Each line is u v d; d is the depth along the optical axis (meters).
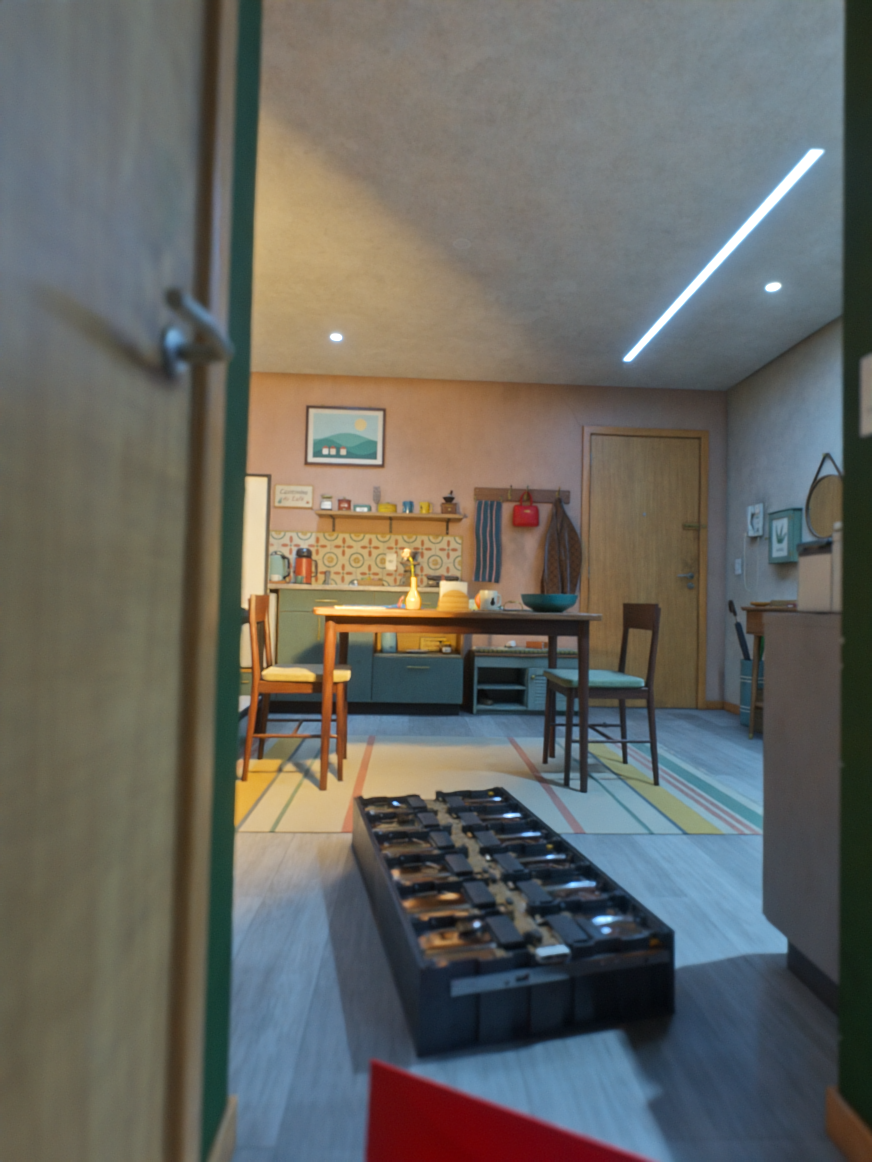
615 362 4.328
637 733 3.841
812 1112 0.976
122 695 0.531
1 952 0.378
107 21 0.477
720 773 2.959
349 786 2.603
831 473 3.647
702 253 2.970
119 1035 0.541
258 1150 0.886
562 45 1.881
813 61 1.916
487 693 4.698
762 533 4.330
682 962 1.379
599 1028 1.157
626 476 4.822
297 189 2.573
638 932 1.236
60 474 0.429
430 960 1.096
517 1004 1.131
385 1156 0.755
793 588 3.980
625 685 2.710
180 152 0.629
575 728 3.951
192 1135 0.690
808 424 3.870
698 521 4.848
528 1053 1.089
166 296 0.499
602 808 2.397
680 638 4.809
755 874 1.844
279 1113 0.950
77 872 0.464
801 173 2.406
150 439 0.575
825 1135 0.933
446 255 3.039
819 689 1.250
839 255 2.960
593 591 4.785
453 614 2.532
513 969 1.119
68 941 0.454
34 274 0.394
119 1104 0.544
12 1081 0.392
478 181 2.499
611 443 4.823
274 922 1.508
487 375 4.633
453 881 1.417
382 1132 0.760
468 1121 0.721
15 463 0.380
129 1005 0.560
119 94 0.499
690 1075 1.047
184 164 0.641
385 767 2.911
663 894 1.702
